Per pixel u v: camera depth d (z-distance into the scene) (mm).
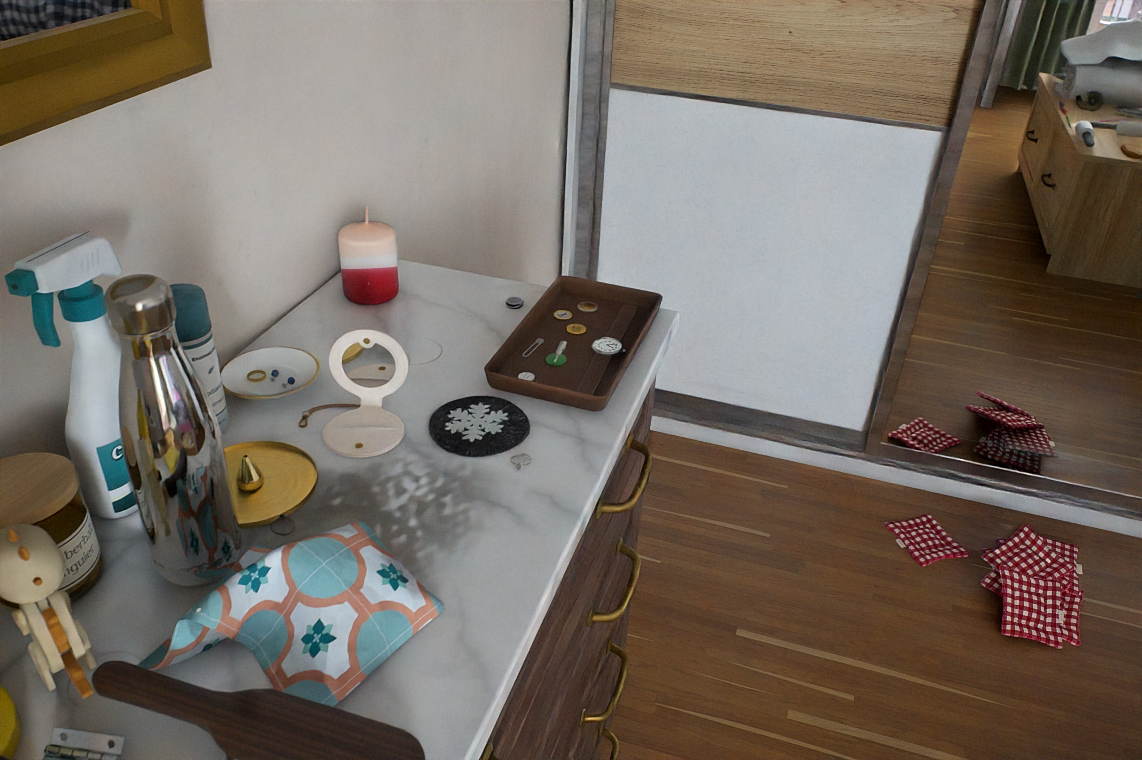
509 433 913
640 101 2016
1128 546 2089
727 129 1988
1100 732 1656
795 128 1942
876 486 2237
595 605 1143
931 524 2112
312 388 977
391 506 823
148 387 631
